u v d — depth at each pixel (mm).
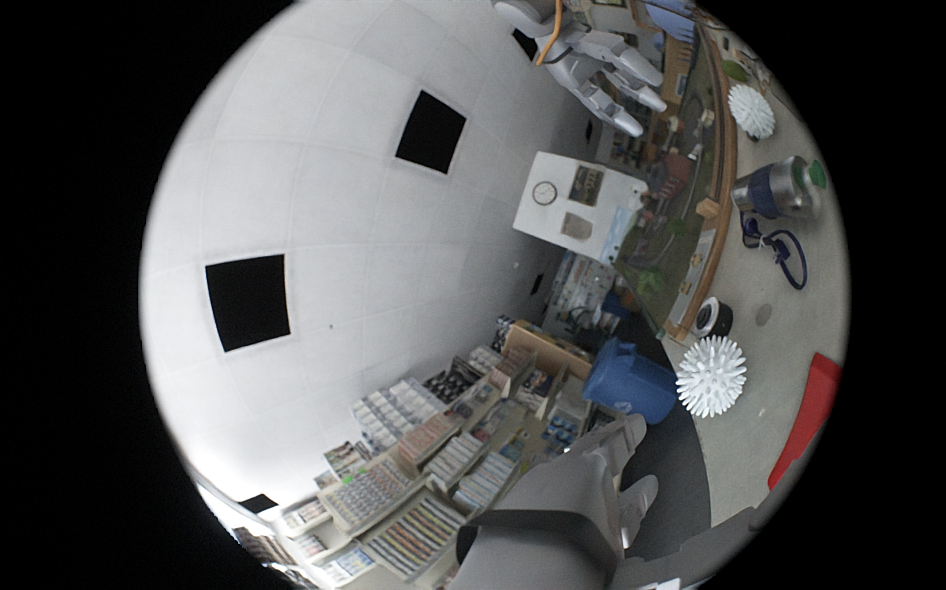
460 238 2235
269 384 915
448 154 1563
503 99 1659
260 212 629
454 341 3105
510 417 1898
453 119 1392
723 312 171
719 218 230
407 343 2211
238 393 654
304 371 1197
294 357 1096
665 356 1838
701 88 265
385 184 1258
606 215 2447
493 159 2051
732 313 166
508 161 2275
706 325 187
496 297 3706
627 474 1101
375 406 1627
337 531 1120
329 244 1104
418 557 479
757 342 103
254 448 712
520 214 2998
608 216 2437
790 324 58
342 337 1454
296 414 1164
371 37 480
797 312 51
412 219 1609
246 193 506
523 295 4957
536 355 2742
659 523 465
